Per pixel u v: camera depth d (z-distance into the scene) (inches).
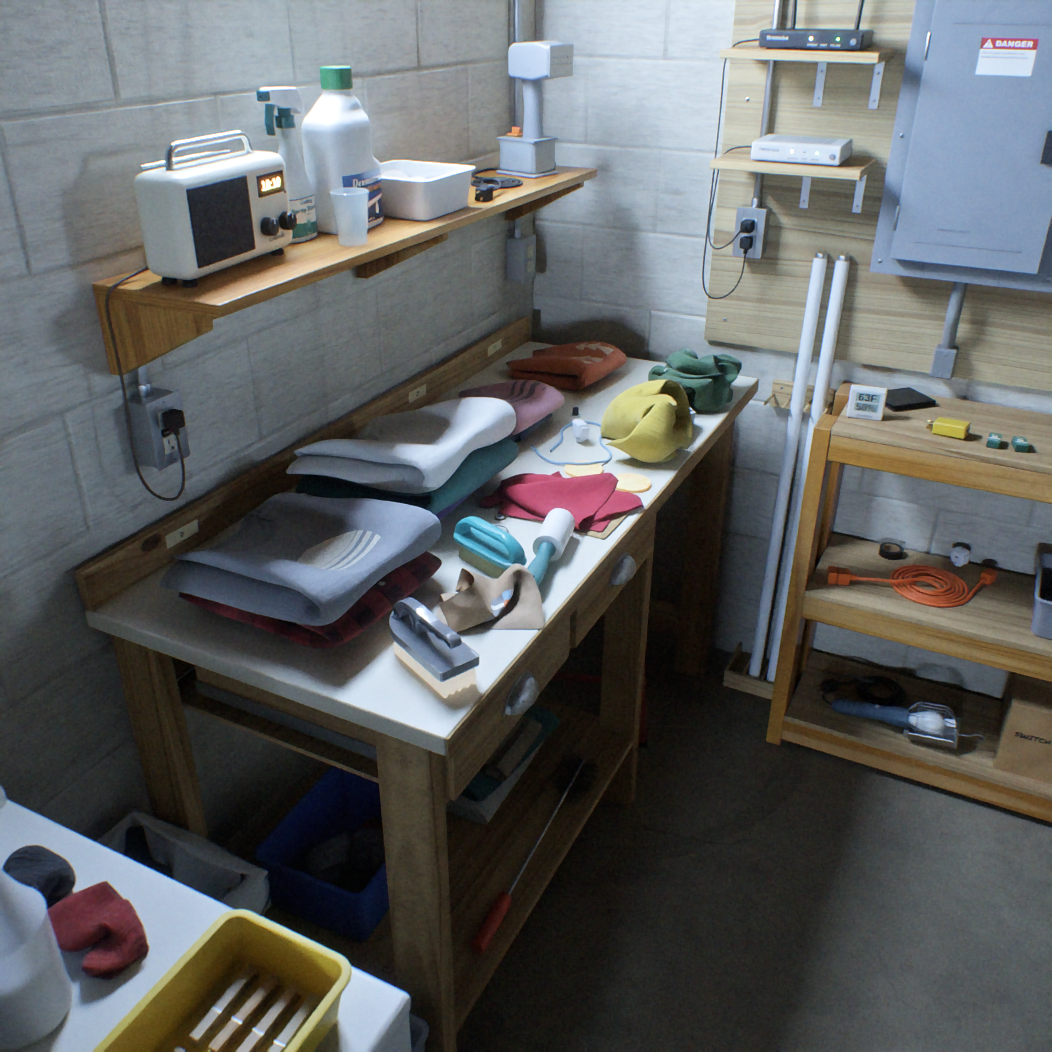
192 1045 34.62
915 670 106.17
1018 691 91.21
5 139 49.91
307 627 54.91
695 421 86.55
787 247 92.89
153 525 64.84
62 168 53.14
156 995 33.94
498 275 99.89
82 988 36.76
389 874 58.48
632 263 101.37
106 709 64.69
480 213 75.06
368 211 68.27
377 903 70.74
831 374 96.83
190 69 59.40
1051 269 80.24
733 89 89.20
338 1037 35.08
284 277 57.50
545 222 103.96
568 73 84.45
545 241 104.78
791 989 77.18
